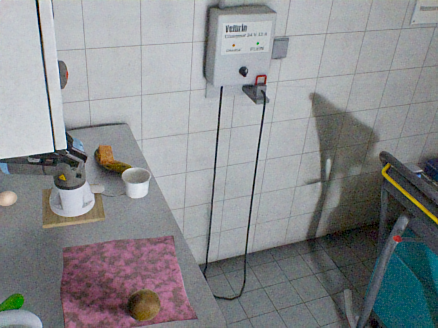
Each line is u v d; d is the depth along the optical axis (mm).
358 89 2345
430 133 2724
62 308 1179
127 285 1255
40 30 695
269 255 2686
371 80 2346
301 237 2788
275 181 2468
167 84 1947
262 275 2559
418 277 1929
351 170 2641
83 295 1217
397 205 2972
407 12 2207
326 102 2313
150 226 1449
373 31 2192
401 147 2695
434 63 2444
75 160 1043
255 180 2412
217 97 2068
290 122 2296
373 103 2433
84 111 1875
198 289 1264
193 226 2421
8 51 686
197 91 2016
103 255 1336
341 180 2654
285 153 2390
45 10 675
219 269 2570
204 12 1843
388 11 2164
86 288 1236
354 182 2704
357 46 2204
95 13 1695
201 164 2230
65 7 1648
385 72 2352
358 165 2641
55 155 1023
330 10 2048
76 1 1651
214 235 2511
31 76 716
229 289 2463
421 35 2312
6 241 1352
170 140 2096
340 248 2778
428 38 2339
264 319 2326
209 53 1903
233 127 2185
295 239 2777
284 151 2380
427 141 2752
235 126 2187
